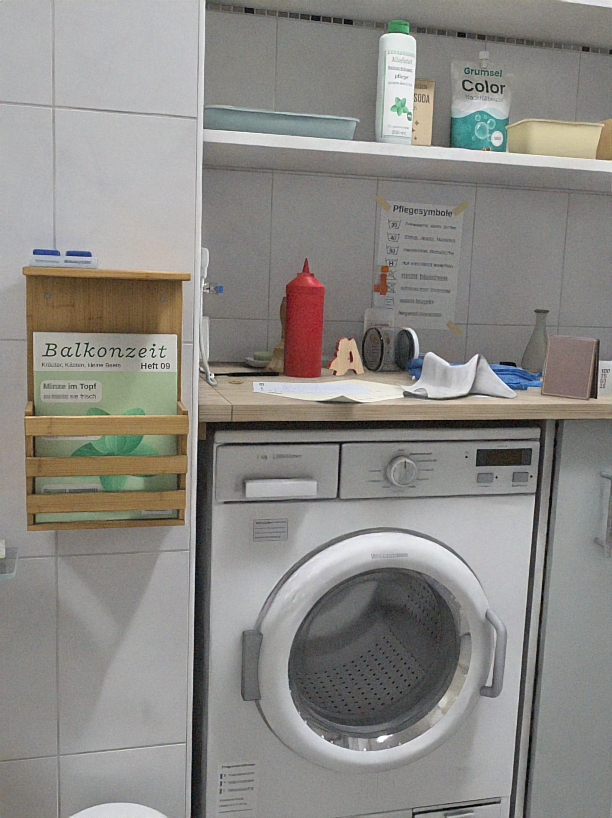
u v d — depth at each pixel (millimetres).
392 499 1558
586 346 1618
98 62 1264
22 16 1229
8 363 1300
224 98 1956
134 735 1445
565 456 1613
